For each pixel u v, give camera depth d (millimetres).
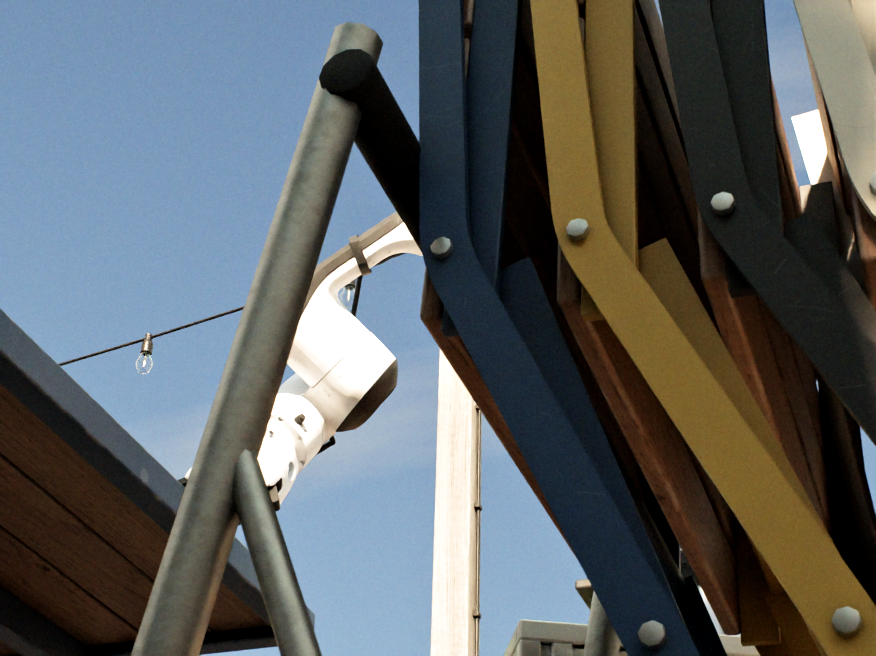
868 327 565
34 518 1211
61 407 1035
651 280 613
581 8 704
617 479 568
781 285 563
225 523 530
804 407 848
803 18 633
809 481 812
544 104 659
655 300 580
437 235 639
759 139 619
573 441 558
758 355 656
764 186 605
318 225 596
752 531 512
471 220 651
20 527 1226
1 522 1219
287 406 1669
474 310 609
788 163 1002
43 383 1017
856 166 581
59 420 1048
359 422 1700
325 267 1673
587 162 631
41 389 1015
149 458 1145
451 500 3487
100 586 1325
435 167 662
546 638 1063
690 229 942
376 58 646
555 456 557
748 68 642
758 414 561
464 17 723
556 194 628
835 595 490
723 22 662
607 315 584
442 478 3530
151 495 1144
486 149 671
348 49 635
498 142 671
